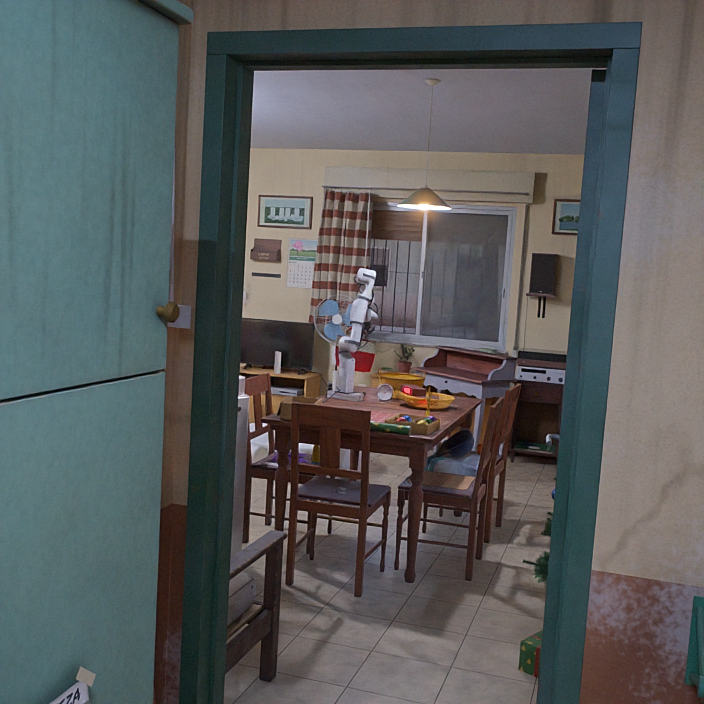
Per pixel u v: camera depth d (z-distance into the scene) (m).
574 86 4.670
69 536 1.109
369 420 3.946
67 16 1.012
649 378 1.854
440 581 4.360
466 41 1.906
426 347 7.737
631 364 1.863
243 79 2.153
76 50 1.034
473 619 3.908
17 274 0.970
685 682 1.877
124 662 1.267
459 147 7.226
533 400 7.089
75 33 1.029
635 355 1.859
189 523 2.215
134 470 1.246
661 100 1.802
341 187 7.674
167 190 1.263
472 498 4.347
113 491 1.198
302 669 3.326
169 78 1.240
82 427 1.115
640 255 1.839
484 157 7.446
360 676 3.298
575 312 2.046
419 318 7.771
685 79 1.785
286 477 4.476
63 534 1.096
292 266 8.063
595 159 2.005
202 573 2.216
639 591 1.896
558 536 2.101
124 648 1.264
